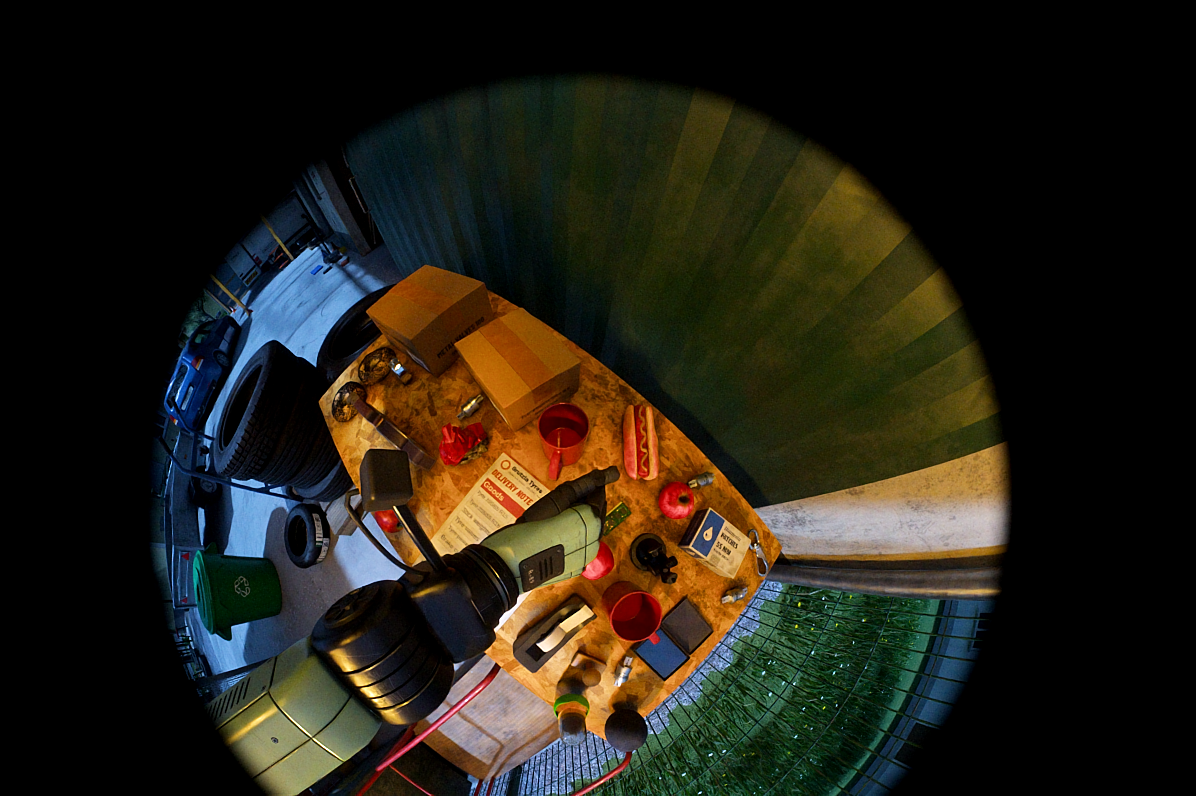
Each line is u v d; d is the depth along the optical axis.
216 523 0.914
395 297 0.371
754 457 0.532
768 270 0.196
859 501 0.376
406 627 0.105
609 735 0.313
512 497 0.453
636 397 0.504
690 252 0.265
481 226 0.446
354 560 1.101
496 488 0.454
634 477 0.436
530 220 0.371
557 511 0.203
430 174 0.258
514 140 0.146
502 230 0.432
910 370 0.110
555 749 0.990
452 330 0.420
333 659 0.069
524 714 0.869
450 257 0.690
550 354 0.398
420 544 0.121
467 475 0.456
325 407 0.461
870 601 1.223
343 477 0.936
